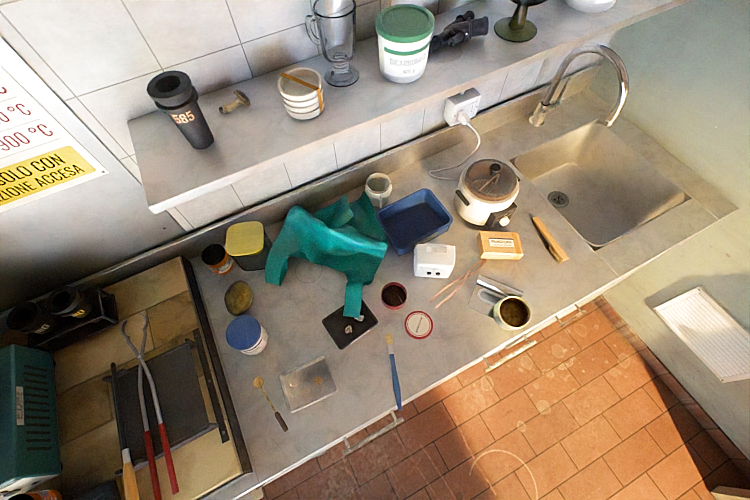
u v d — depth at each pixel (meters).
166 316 0.933
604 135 1.302
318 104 0.657
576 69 1.282
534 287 1.003
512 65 0.738
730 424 1.466
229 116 0.690
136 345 0.899
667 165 1.192
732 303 1.259
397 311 0.984
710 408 1.520
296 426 0.856
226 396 0.864
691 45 1.057
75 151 0.696
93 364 0.880
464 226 1.107
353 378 0.904
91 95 0.633
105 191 0.797
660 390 1.660
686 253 1.332
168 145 0.659
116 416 0.786
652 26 1.126
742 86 0.993
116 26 0.573
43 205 0.755
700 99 1.093
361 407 0.871
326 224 1.109
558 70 1.125
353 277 1.031
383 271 1.043
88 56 0.587
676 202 1.154
